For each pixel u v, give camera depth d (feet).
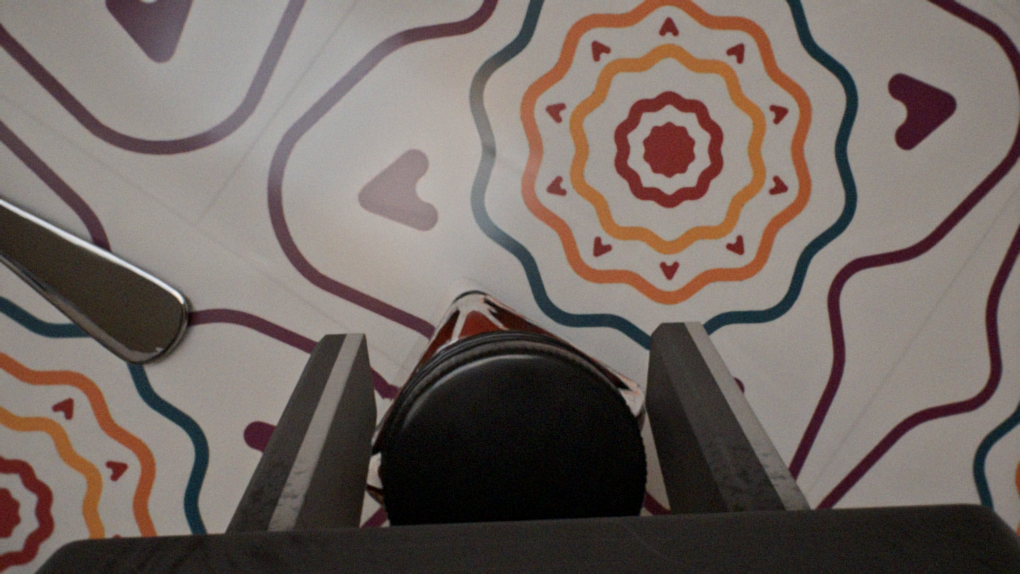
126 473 0.712
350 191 0.721
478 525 0.230
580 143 0.742
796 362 0.776
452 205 0.732
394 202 0.726
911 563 0.215
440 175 0.729
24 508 0.704
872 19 0.767
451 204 0.732
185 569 0.217
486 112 0.731
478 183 0.733
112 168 0.697
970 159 0.786
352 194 0.721
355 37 0.714
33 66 0.686
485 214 0.735
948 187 0.785
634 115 0.746
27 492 0.703
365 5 0.714
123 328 0.686
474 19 0.725
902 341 0.788
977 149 0.786
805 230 0.771
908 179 0.780
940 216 0.785
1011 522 0.811
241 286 0.715
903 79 0.774
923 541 0.221
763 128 0.761
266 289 0.717
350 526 0.376
